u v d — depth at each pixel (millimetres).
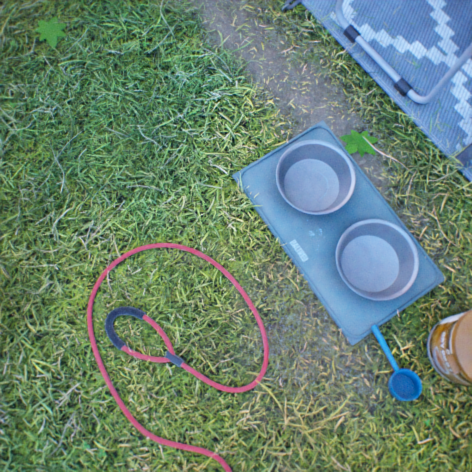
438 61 1116
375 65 1112
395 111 1079
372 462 897
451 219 1017
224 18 1140
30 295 952
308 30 1137
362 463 896
